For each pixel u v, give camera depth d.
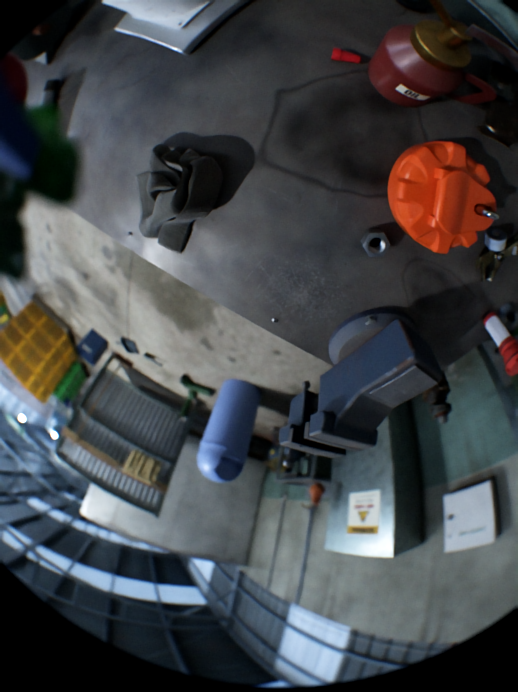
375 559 0.847
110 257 1.411
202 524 1.961
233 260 0.293
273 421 2.768
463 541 0.438
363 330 0.305
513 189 0.145
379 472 1.192
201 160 0.185
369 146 0.177
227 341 1.798
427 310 0.293
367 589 0.603
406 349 0.232
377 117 0.153
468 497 0.663
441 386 0.538
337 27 0.081
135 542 1.657
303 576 1.085
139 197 0.241
